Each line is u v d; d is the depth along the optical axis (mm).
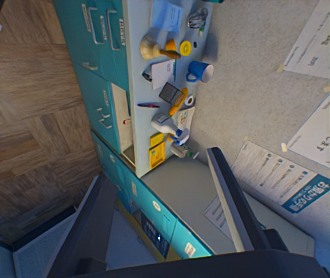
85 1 621
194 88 916
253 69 687
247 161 897
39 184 1387
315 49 538
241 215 59
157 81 662
